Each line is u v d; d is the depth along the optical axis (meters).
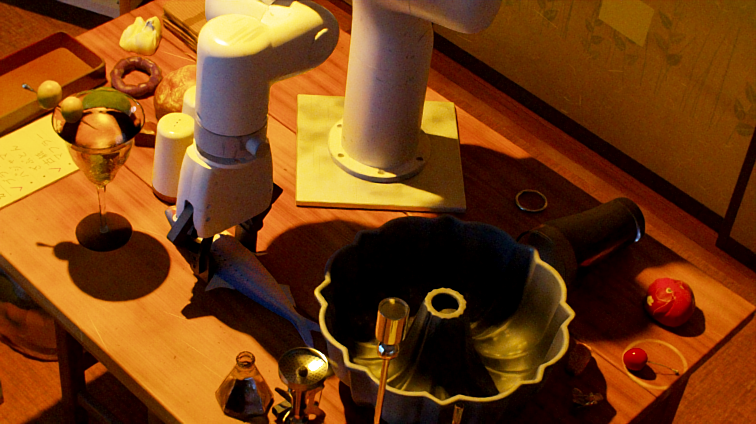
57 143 1.709
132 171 1.693
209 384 1.463
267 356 1.499
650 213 2.780
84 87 1.781
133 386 1.470
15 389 2.318
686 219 2.782
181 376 1.468
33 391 2.319
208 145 1.434
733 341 2.547
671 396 1.684
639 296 1.615
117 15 2.933
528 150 2.890
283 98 1.817
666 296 1.564
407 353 1.477
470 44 3.028
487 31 2.972
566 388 1.504
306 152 1.730
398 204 1.677
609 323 1.579
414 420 1.398
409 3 1.534
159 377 1.464
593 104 2.848
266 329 1.527
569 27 2.799
